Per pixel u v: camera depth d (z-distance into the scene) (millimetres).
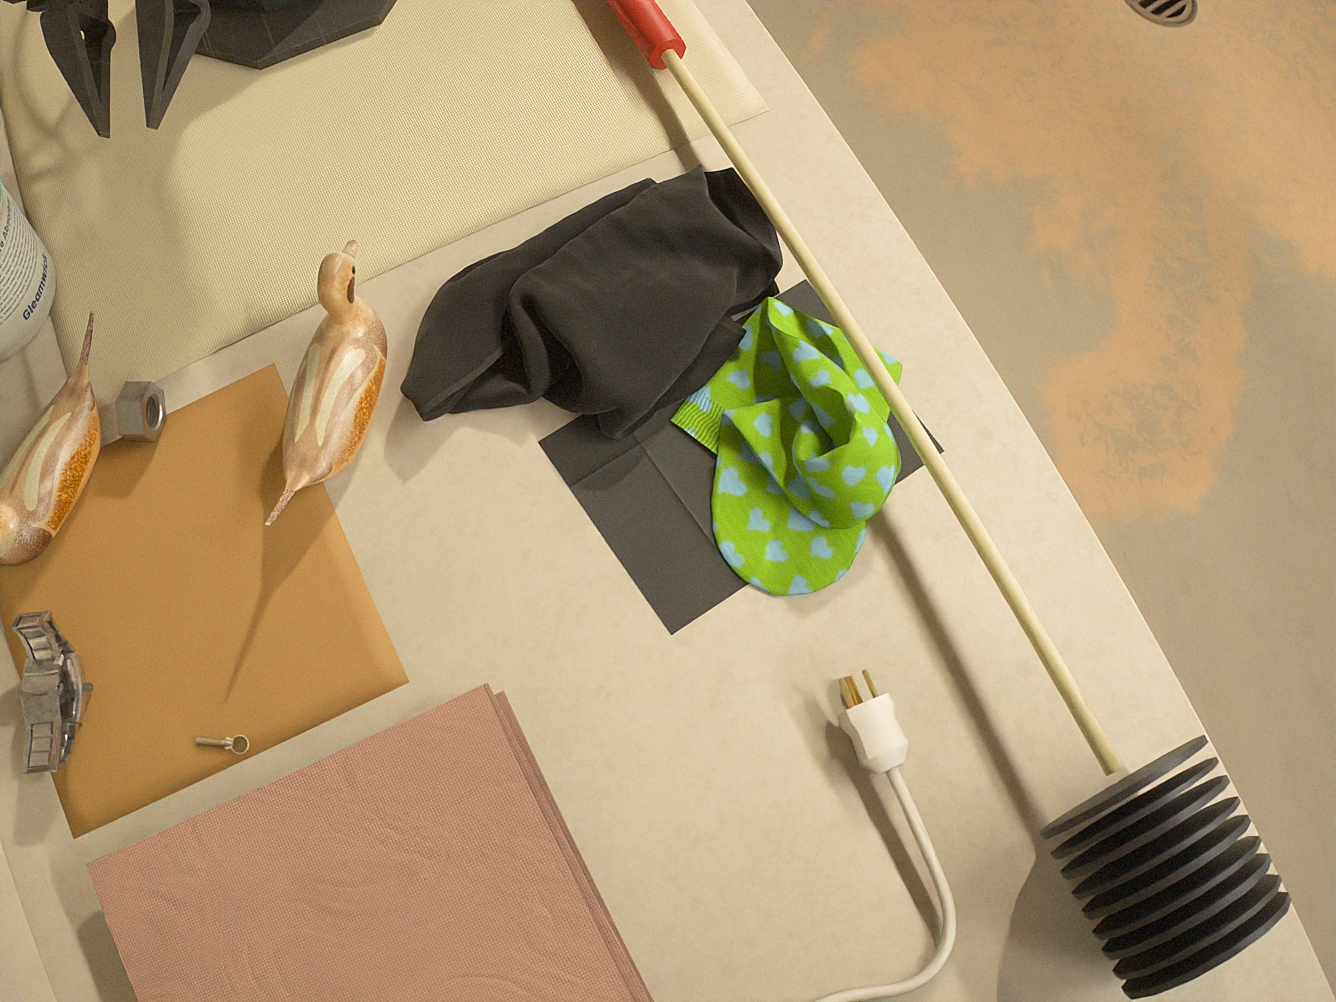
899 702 575
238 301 655
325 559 601
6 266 594
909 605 592
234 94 707
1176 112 1763
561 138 689
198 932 515
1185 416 1579
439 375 615
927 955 533
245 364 642
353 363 603
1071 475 1550
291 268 661
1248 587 1492
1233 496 1537
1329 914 1336
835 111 1755
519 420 628
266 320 650
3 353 636
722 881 547
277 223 672
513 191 677
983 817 555
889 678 579
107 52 602
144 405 601
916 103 1761
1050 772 562
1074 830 551
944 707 574
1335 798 1389
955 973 529
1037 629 543
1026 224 1685
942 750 567
